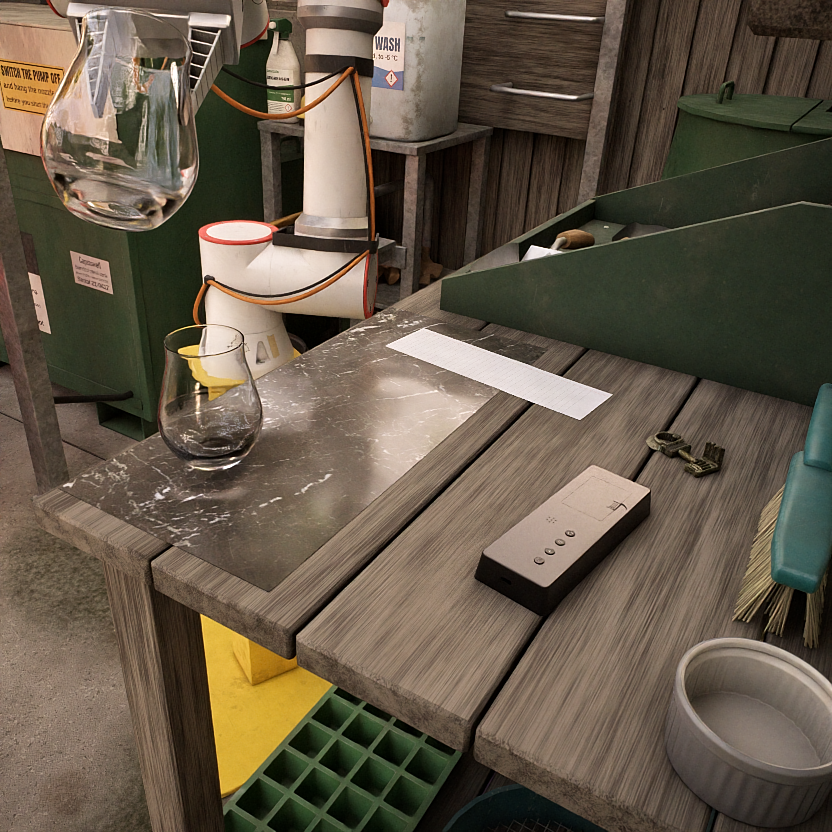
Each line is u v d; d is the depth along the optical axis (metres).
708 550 0.593
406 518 0.612
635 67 2.097
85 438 2.302
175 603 0.668
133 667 0.698
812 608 0.505
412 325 0.949
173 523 0.590
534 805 1.026
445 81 2.014
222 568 0.548
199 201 2.141
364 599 0.529
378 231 2.734
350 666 0.480
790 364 0.805
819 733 0.426
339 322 2.823
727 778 0.390
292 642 0.506
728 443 0.737
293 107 2.139
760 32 0.241
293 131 2.122
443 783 1.035
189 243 2.153
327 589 0.535
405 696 0.462
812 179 1.207
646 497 0.615
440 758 1.072
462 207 2.526
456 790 1.082
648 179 2.196
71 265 2.128
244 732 1.426
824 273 0.755
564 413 0.772
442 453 0.697
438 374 0.835
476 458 0.704
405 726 1.151
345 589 0.536
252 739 1.414
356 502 0.625
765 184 1.243
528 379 0.835
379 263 2.072
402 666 0.479
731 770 0.387
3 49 1.900
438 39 1.928
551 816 1.035
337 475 0.657
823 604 0.546
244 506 0.613
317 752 1.119
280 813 0.996
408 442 0.709
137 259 2.008
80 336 2.239
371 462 0.677
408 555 0.571
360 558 0.566
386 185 2.225
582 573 0.553
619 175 2.231
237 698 1.492
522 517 0.619
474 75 2.250
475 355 0.881
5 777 1.338
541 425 0.750
